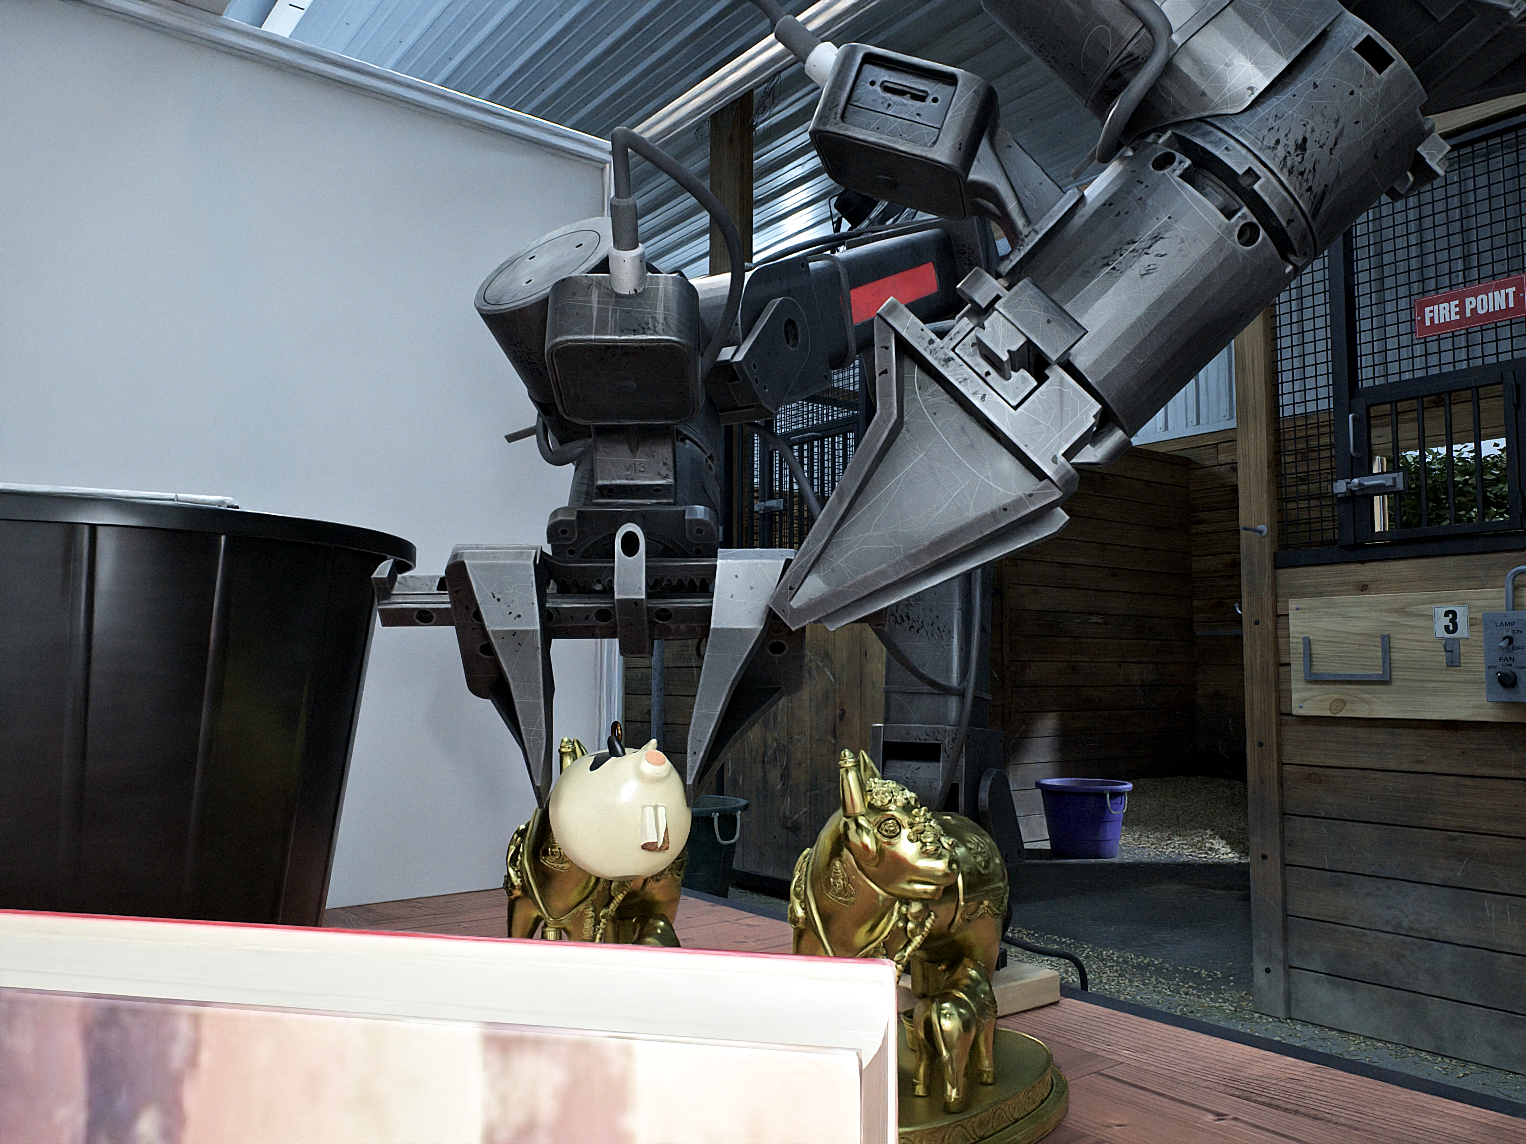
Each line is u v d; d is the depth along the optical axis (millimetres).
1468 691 2771
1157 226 291
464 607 379
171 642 522
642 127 1107
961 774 652
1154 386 302
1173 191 291
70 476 862
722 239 5361
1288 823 3121
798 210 6933
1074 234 302
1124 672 6950
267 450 949
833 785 4458
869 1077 142
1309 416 6889
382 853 987
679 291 359
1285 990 3088
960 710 667
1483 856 2743
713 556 403
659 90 5533
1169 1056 593
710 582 395
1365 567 2995
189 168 926
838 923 479
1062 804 5800
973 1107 468
